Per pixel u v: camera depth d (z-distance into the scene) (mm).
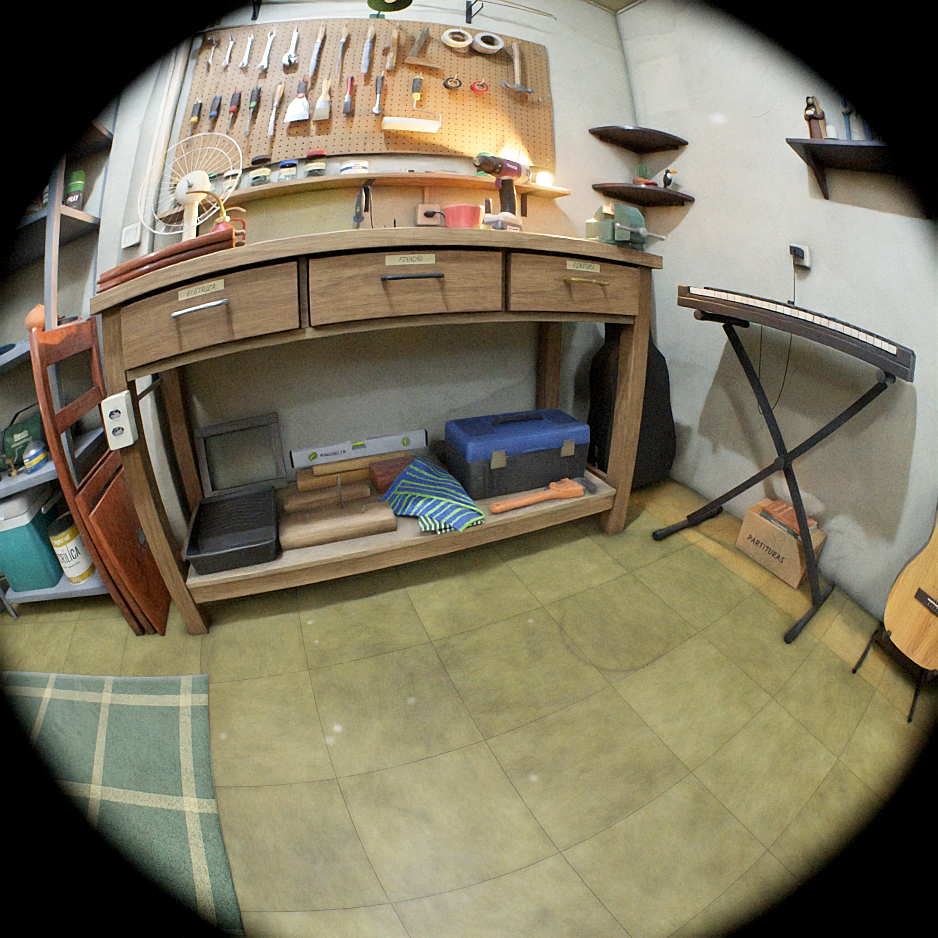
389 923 293
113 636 755
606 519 1338
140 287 508
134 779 392
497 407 1566
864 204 521
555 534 1355
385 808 536
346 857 418
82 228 550
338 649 899
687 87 875
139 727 529
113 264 701
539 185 1141
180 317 589
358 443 1304
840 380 879
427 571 1185
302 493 1184
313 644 905
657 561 1203
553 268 870
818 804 346
